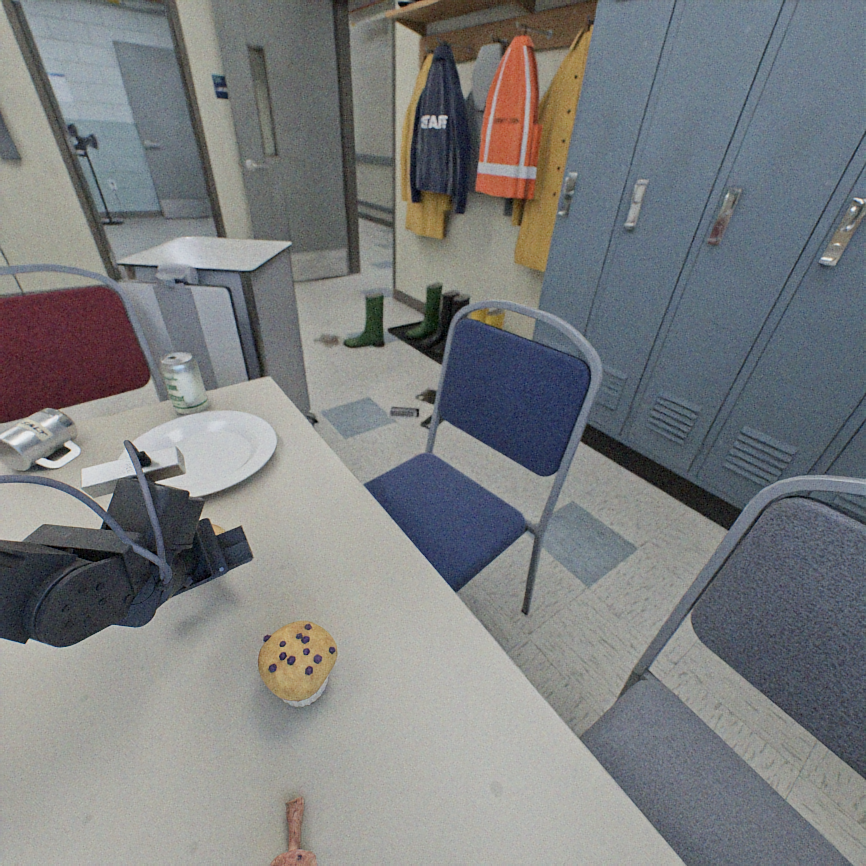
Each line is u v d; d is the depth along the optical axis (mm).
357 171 7360
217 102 3495
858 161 1099
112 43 5772
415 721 443
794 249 1244
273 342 1610
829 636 570
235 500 695
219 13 3034
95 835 366
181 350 1397
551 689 1175
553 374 956
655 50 1373
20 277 3319
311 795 391
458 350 1138
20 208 3147
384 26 5763
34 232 3246
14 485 704
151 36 5945
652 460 1869
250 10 3119
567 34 1998
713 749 668
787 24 1129
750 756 1069
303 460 787
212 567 481
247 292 1392
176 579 407
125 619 377
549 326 2036
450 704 458
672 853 371
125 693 455
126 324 1246
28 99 2930
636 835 379
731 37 1221
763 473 1480
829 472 1335
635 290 1650
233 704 450
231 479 706
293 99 3517
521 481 1890
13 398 1133
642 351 1700
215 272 1366
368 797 392
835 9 1058
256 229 3813
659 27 1348
